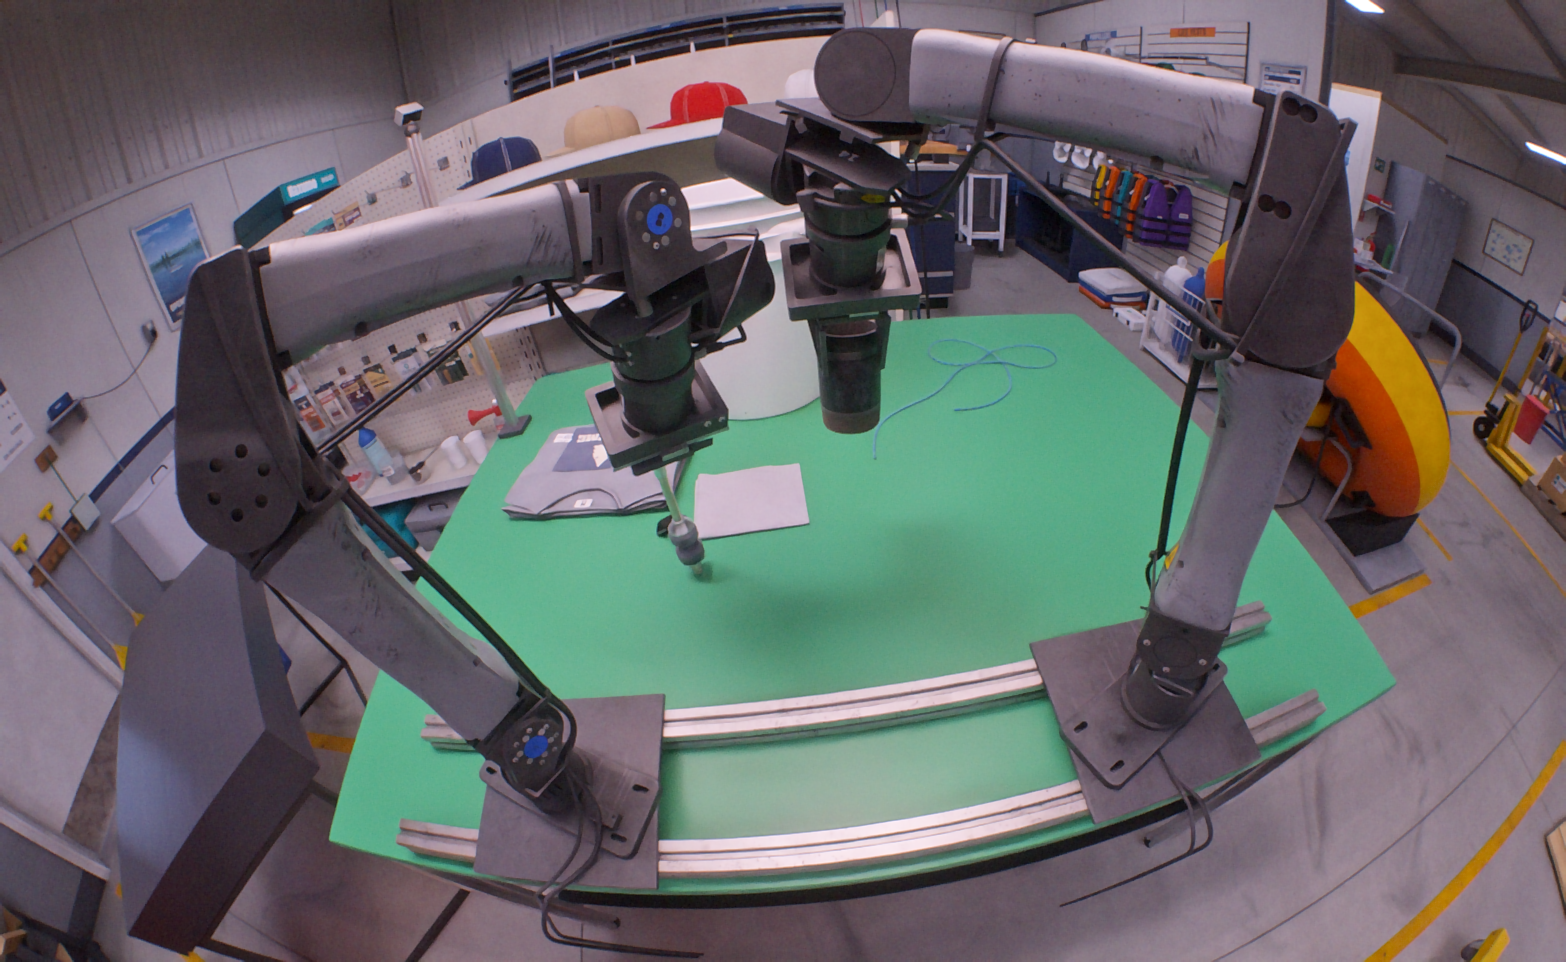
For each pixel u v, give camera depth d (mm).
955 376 940
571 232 222
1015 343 1042
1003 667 477
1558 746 662
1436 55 2136
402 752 430
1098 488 699
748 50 1008
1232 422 229
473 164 908
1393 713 1039
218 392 95
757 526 668
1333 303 151
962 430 812
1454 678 1043
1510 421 1852
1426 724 971
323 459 185
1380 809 848
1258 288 171
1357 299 977
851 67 224
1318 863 811
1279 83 1467
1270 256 159
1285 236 149
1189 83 143
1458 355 3431
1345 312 149
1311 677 446
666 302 306
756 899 786
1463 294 3223
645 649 545
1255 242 160
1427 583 1359
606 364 1095
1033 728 458
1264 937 725
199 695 460
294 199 1601
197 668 503
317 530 158
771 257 669
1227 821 965
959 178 244
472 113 3212
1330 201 127
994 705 474
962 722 470
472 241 183
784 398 849
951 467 746
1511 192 1966
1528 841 525
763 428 845
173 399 1228
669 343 311
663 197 250
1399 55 2639
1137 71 153
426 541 1578
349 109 2157
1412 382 914
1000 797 413
